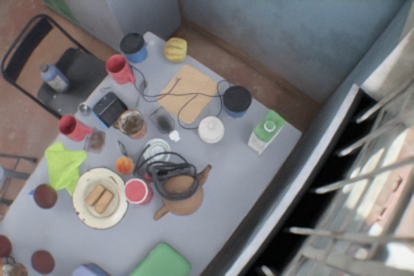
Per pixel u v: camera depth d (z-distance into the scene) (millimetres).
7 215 1054
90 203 1018
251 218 1417
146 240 1015
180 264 920
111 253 1007
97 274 902
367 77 808
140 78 1165
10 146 1926
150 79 1161
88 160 1095
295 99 1904
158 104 1134
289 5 1247
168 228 1022
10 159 1902
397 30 700
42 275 990
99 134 1117
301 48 1468
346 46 1212
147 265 923
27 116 1975
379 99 828
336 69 1405
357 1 948
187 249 1002
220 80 1146
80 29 2132
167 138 1100
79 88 1497
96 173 1061
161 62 1177
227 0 1524
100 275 919
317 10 1152
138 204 1014
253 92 1928
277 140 1079
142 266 923
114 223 1011
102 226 1011
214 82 1142
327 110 1366
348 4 996
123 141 1106
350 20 1061
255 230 1022
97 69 1518
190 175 982
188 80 1149
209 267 1543
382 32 980
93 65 1526
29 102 2003
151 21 1743
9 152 1915
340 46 1242
